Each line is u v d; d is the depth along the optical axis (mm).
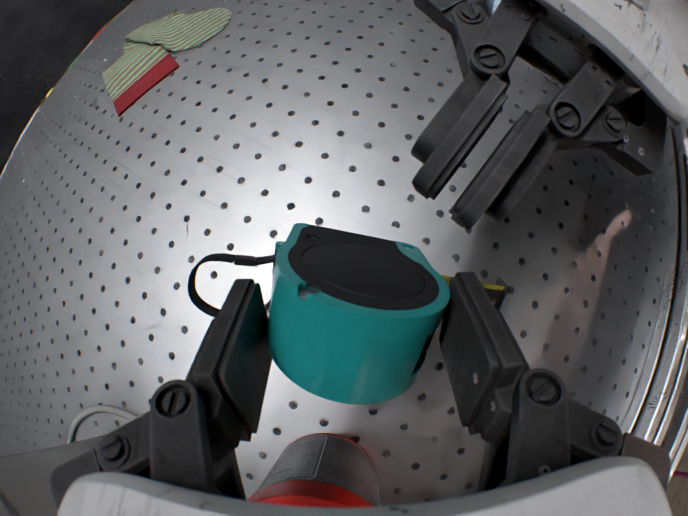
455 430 195
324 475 129
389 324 69
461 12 74
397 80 258
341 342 71
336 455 158
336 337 71
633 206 229
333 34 275
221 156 245
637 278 214
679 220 209
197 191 238
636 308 208
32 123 286
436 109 250
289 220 230
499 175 73
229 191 237
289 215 231
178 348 211
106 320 216
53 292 222
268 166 241
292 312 75
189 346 211
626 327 205
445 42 272
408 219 229
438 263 221
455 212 85
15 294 222
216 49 278
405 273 96
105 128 262
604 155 242
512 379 62
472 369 73
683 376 152
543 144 76
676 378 155
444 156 76
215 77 267
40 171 258
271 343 88
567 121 68
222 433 61
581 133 72
